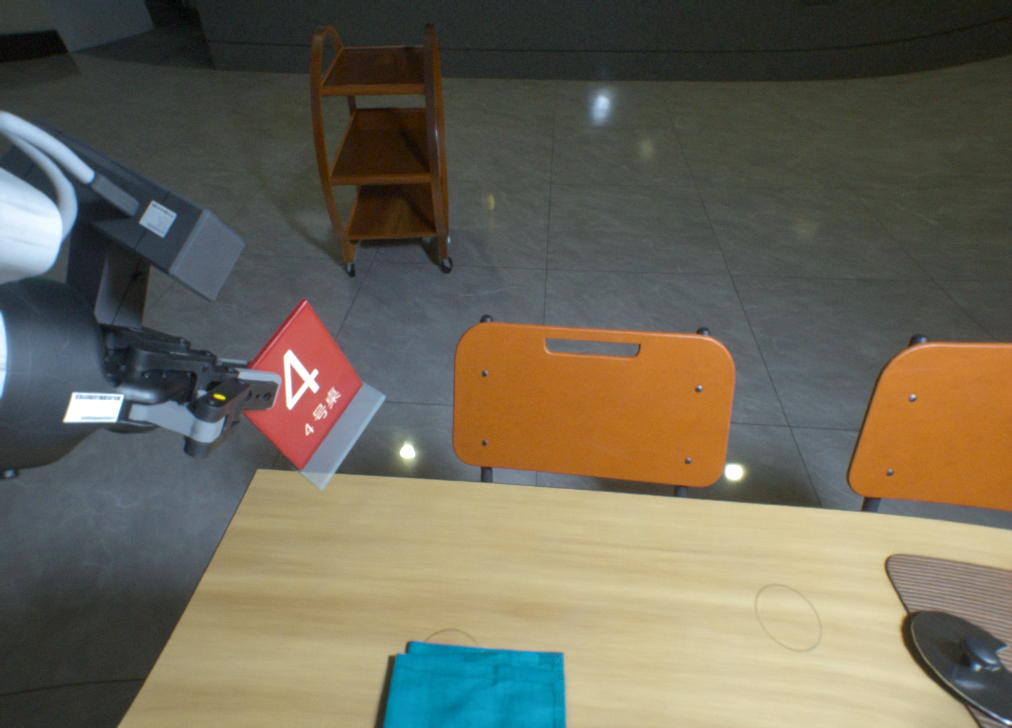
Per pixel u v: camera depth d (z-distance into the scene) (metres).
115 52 4.873
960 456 0.714
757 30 4.147
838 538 0.562
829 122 3.675
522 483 1.612
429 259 2.521
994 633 0.503
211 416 0.289
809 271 2.407
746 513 0.583
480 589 0.525
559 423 0.746
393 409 1.835
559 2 4.160
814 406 1.827
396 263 2.497
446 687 0.460
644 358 0.700
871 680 0.470
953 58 4.203
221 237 0.262
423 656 0.478
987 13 4.092
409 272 2.443
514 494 0.602
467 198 2.966
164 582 1.412
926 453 0.716
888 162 3.192
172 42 5.238
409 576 0.536
